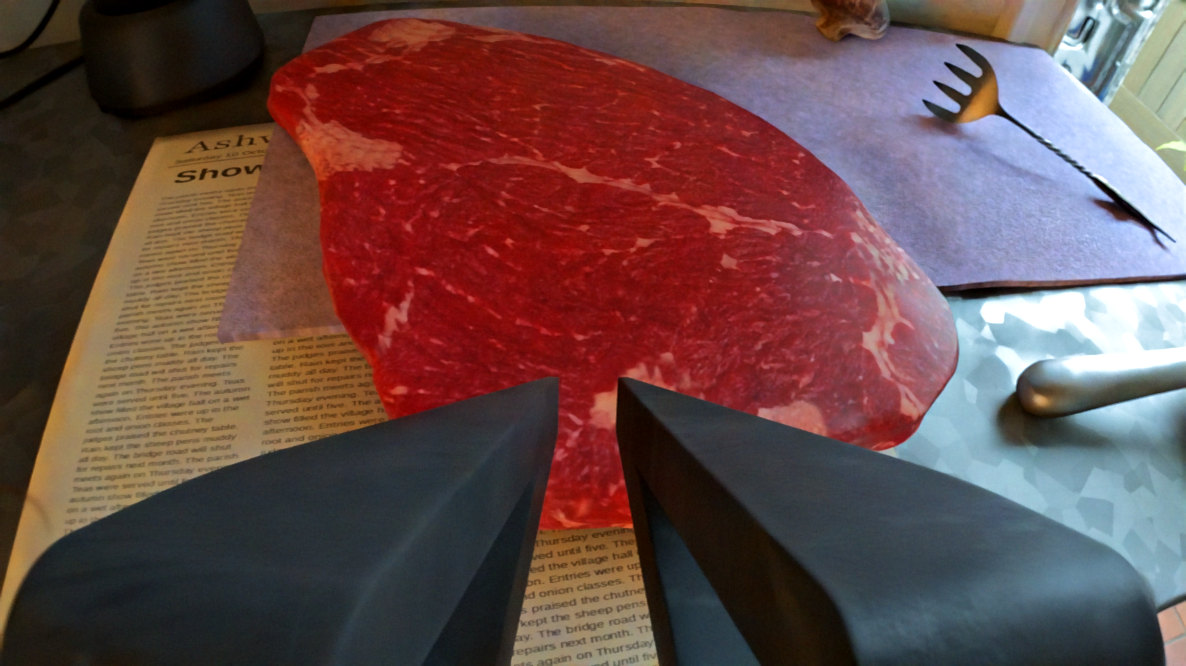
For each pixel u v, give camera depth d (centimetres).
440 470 5.1
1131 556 15.8
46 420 15.8
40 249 19.9
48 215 21.0
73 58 28.8
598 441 14.7
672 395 8.6
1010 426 18.6
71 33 31.0
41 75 27.7
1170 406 19.7
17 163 23.0
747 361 16.6
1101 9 104.5
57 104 25.9
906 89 30.9
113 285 19.1
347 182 19.8
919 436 18.1
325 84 23.5
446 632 6.7
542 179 20.6
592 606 14.4
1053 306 22.3
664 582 7.3
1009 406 19.1
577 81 24.9
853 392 16.3
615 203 20.1
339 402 17.2
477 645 6.6
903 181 25.3
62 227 20.7
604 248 18.6
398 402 14.9
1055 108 32.8
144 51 23.0
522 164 21.0
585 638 13.9
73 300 18.6
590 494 14.0
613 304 17.3
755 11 36.3
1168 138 216.4
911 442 17.9
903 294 18.8
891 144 26.8
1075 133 31.4
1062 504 16.9
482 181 20.2
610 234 19.1
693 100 24.8
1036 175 27.5
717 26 32.8
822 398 16.1
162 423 16.2
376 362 15.7
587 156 21.6
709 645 6.6
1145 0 98.7
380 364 15.6
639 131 22.6
